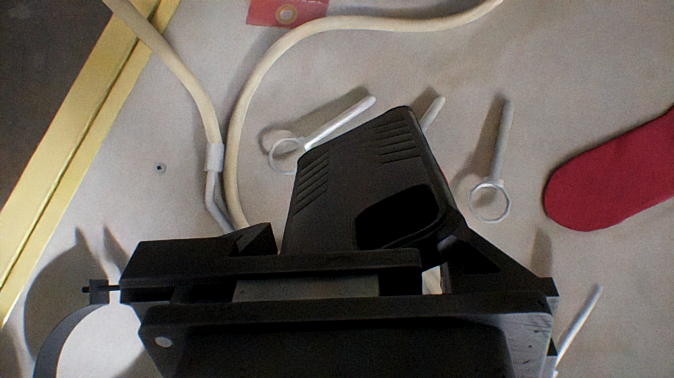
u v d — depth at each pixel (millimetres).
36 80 1383
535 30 457
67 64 1383
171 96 483
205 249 148
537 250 418
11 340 451
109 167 475
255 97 473
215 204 448
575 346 400
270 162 446
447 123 448
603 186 420
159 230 457
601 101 437
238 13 493
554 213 419
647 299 401
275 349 121
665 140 422
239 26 490
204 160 466
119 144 479
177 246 150
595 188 420
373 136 275
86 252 460
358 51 471
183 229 455
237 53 485
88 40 1391
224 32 491
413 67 462
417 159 221
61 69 1381
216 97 478
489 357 112
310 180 265
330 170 263
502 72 452
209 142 450
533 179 430
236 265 141
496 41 459
